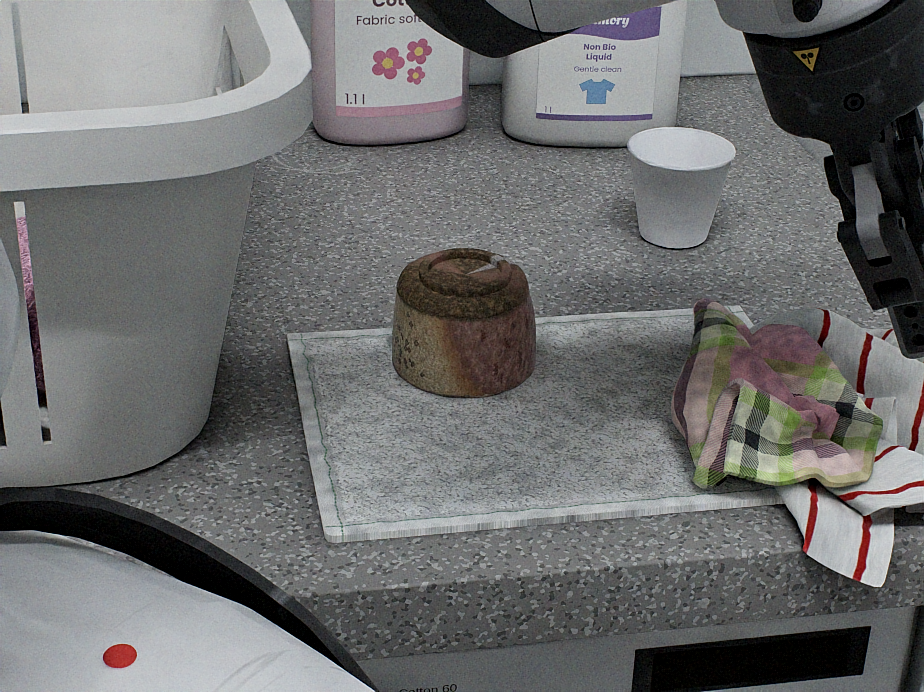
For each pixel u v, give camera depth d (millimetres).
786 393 823
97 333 740
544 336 925
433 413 851
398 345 872
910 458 789
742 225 1072
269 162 1143
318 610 730
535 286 989
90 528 406
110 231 709
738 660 850
